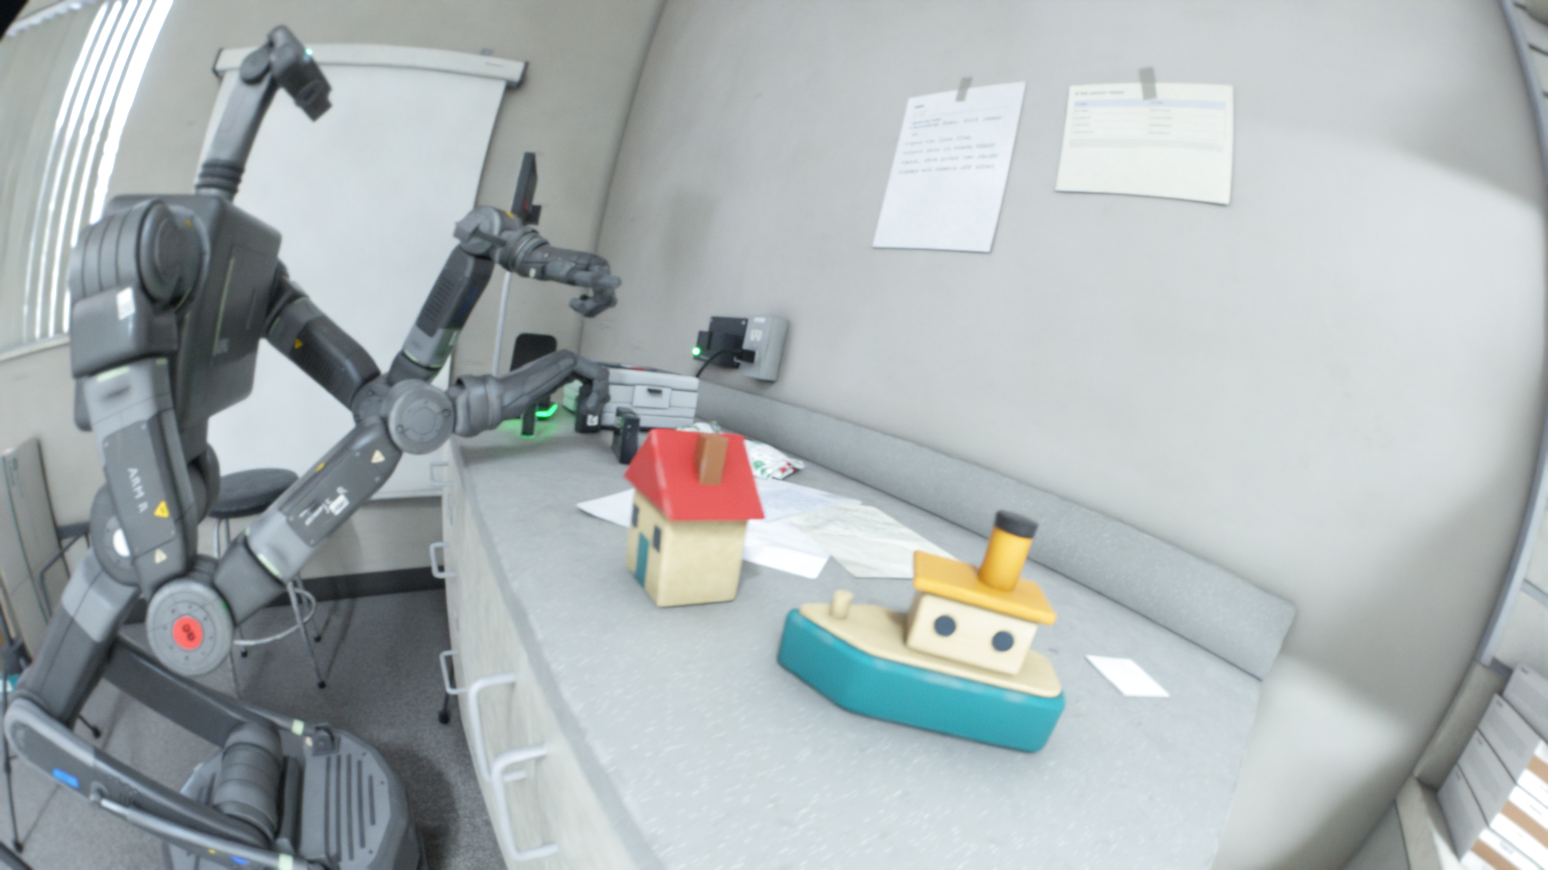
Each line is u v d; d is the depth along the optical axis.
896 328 0.724
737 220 0.992
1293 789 0.373
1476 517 0.217
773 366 0.924
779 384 0.938
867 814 0.191
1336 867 0.322
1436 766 0.240
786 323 0.898
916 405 0.716
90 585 0.250
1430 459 0.251
